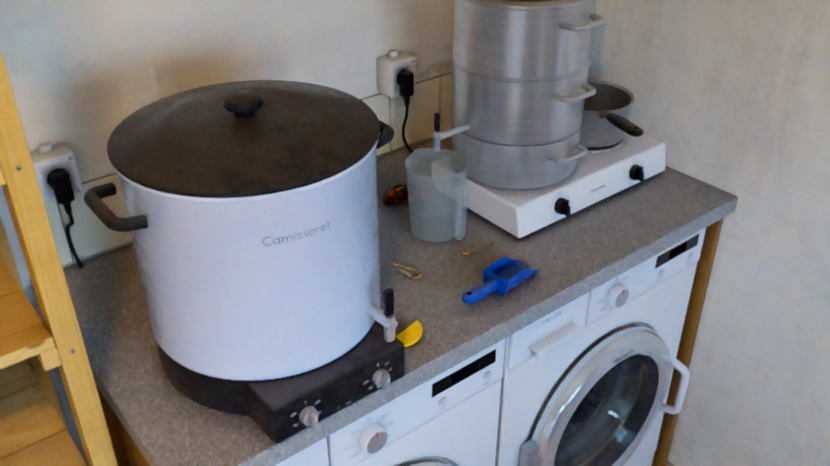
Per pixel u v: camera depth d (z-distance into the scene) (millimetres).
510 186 1569
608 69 1895
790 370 1775
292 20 1609
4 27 1287
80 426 1169
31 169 963
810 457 1810
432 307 1404
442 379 1380
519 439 1658
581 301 1573
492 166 1558
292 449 1161
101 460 1211
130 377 1257
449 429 1467
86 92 1412
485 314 1386
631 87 1860
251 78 1606
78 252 1522
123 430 1249
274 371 1119
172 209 992
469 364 1412
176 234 1012
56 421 1330
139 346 1320
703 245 1823
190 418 1181
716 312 1883
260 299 1052
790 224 1656
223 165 996
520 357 1519
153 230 1030
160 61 1473
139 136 1073
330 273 1082
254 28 1564
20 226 985
